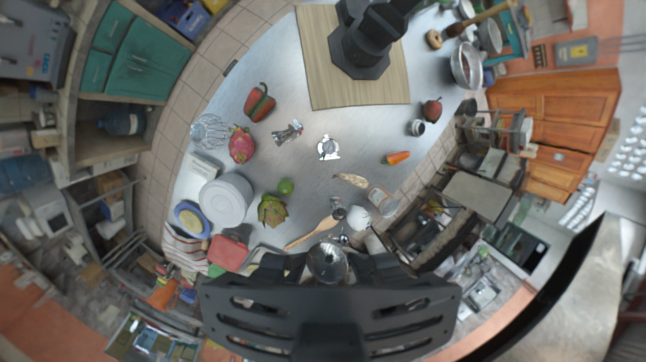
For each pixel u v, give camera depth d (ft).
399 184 1.672
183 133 3.313
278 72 1.048
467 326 3.168
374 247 5.172
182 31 1.710
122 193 2.530
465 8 0.799
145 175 3.332
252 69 0.994
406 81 1.193
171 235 1.240
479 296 7.352
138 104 2.331
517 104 2.991
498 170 2.995
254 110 0.966
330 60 1.040
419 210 5.388
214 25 2.301
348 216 1.409
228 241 1.274
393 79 1.172
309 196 1.512
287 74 1.069
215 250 1.304
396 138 1.448
